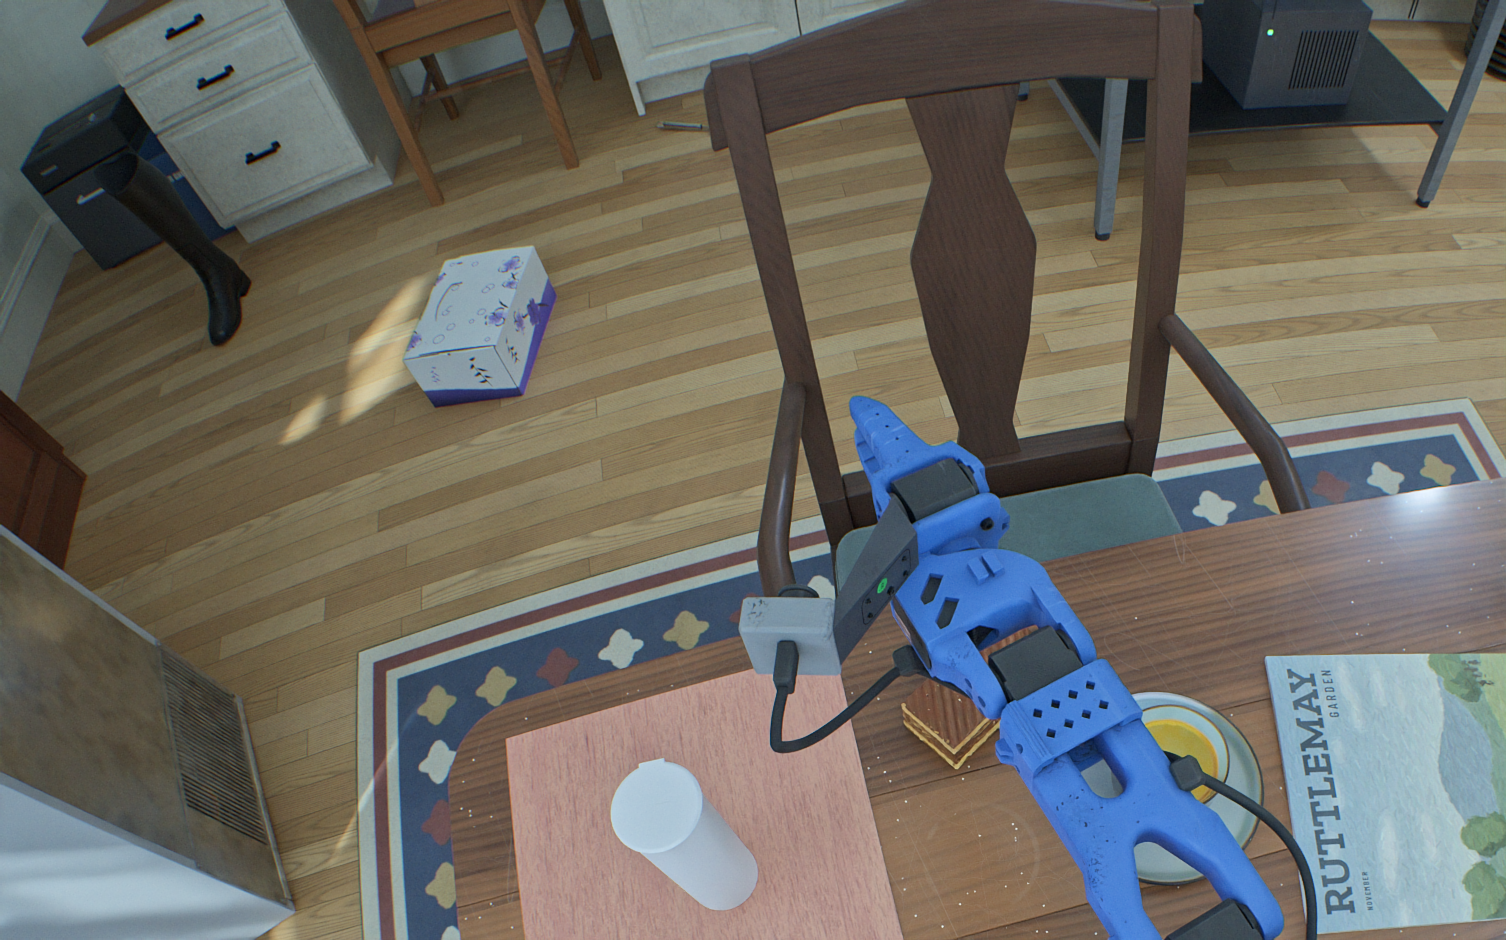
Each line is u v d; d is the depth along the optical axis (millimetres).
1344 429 1703
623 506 1646
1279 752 669
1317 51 1597
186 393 1795
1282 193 1938
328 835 1450
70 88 1619
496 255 1683
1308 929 404
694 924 627
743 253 1859
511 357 1670
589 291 1833
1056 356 1755
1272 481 880
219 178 1714
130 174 1471
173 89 1458
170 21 1316
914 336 1772
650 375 1747
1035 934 629
